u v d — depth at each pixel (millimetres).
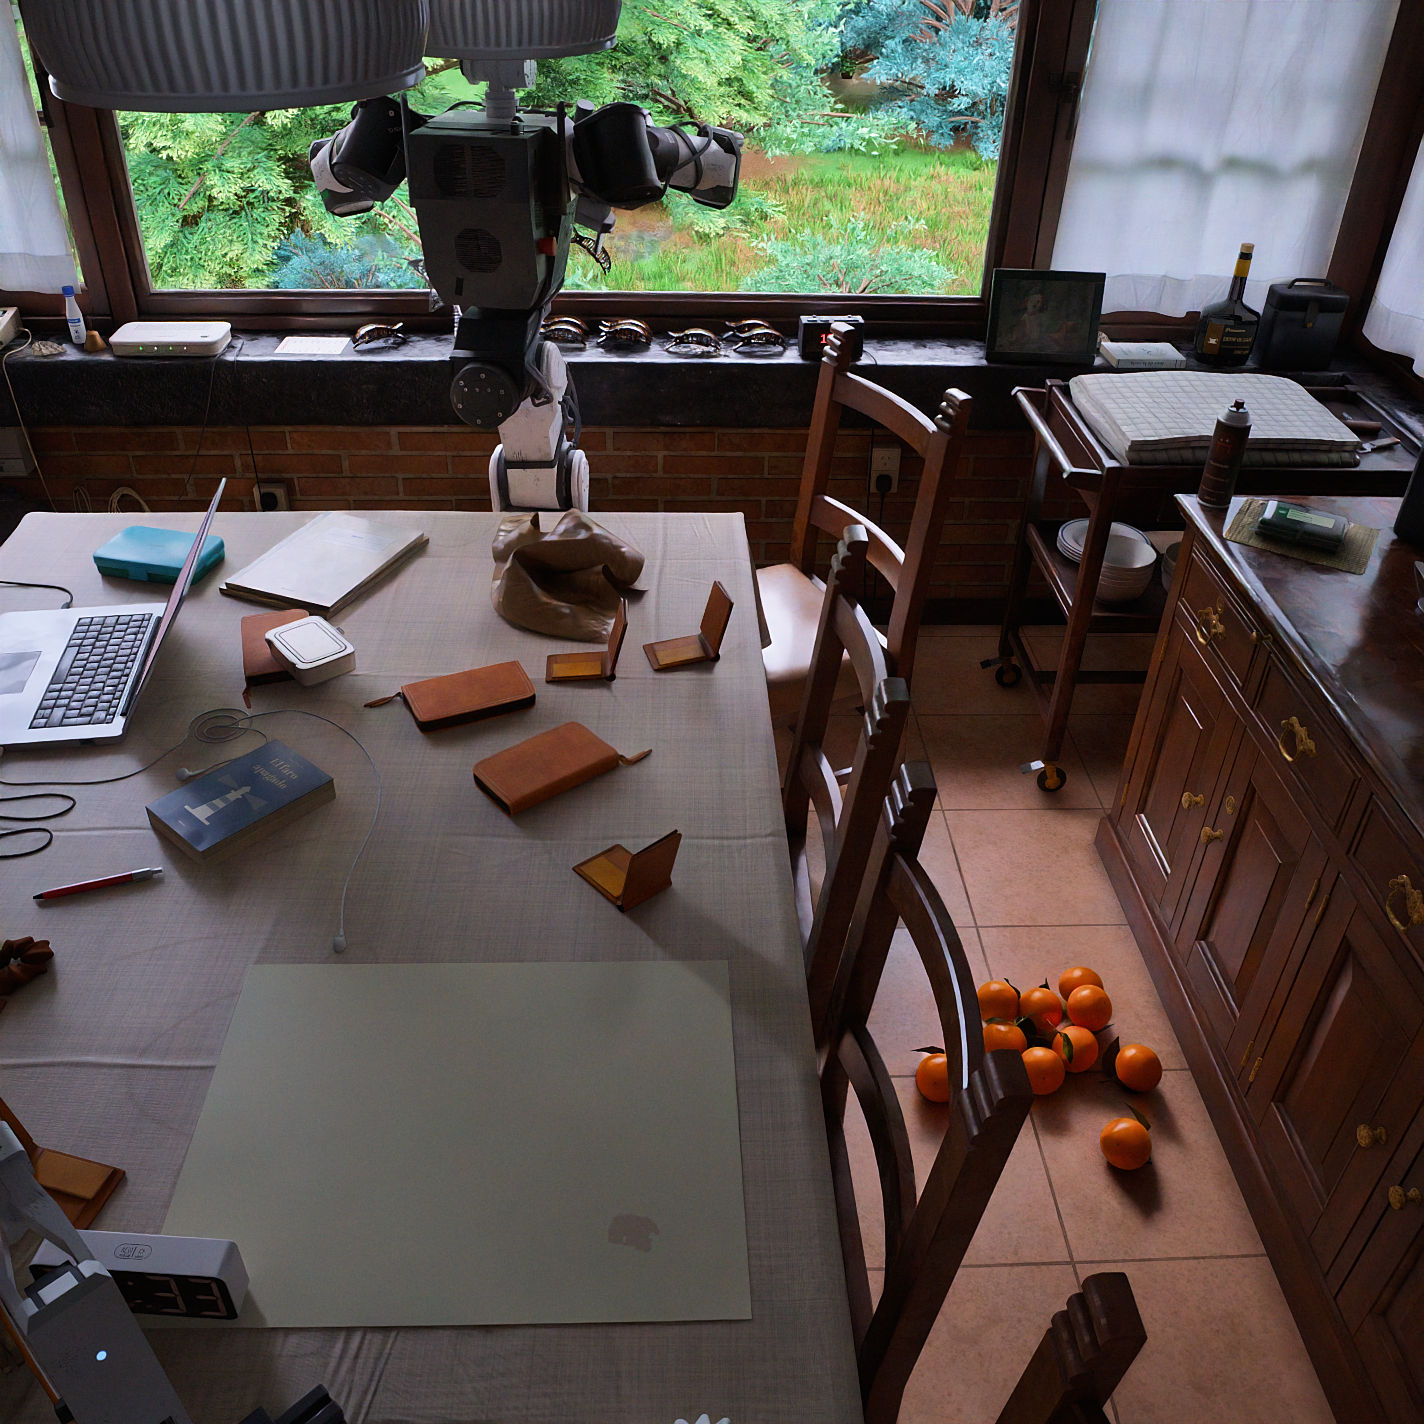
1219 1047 2107
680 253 6563
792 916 1397
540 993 1298
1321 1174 1789
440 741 1644
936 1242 1087
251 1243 1061
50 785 1551
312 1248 1059
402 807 1534
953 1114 1058
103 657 1761
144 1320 1002
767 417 2913
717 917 1395
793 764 1948
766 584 2609
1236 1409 1714
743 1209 1101
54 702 1671
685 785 1582
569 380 2557
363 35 811
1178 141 2753
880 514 3154
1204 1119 2110
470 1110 1178
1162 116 2720
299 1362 981
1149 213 2839
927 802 1297
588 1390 970
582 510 2724
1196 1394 1731
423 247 2145
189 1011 1267
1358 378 2875
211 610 1896
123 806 1522
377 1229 1076
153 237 5381
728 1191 1115
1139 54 2625
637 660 1811
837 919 1604
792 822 2006
